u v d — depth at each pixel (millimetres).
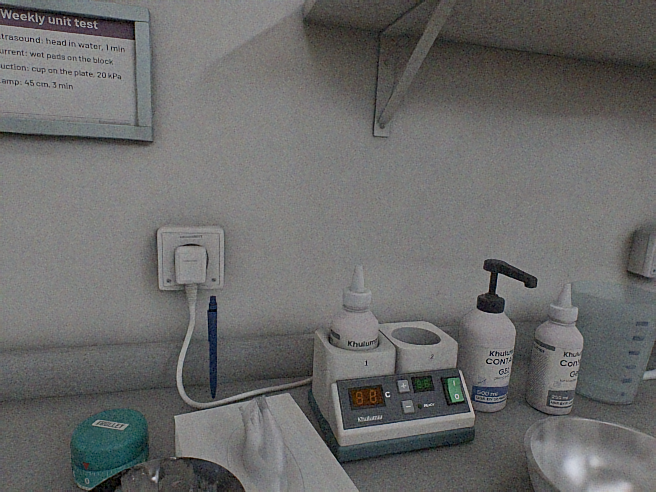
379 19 527
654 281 797
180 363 534
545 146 679
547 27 526
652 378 611
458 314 701
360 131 598
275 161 577
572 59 660
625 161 725
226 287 594
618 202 739
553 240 720
